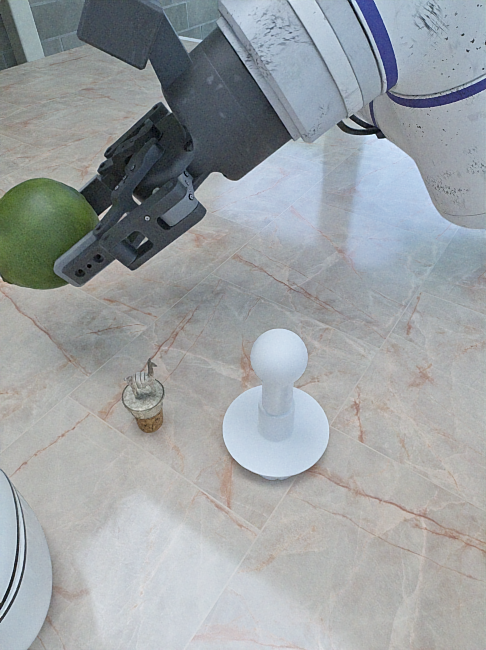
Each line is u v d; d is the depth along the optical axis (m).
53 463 0.306
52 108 0.769
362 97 0.255
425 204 0.532
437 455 0.306
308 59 0.229
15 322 0.403
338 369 0.359
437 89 0.267
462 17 0.231
